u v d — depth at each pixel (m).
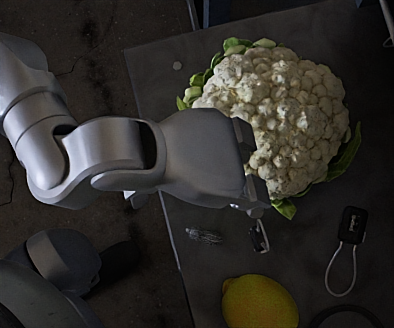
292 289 0.987
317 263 0.992
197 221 1.001
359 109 1.020
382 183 1.006
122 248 1.870
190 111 0.724
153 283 1.881
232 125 0.744
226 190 0.712
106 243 1.896
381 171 1.008
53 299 0.838
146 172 0.672
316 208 1.002
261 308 0.914
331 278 0.989
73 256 1.232
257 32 1.036
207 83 0.945
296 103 0.903
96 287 1.839
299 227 0.999
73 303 1.124
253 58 0.939
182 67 1.030
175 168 0.689
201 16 1.791
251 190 0.752
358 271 0.990
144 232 1.899
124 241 1.880
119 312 1.872
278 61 0.919
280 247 0.995
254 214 0.790
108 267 1.844
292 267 0.991
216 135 0.725
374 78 1.026
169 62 1.031
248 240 0.997
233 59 0.924
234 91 0.914
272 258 0.993
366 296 0.985
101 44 1.967
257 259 0.993
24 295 0.795
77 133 0.665
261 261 0.993
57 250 1.199
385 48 1.032
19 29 1.975
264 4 1.794
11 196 1.914
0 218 1.906
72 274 1.207
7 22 1.978
